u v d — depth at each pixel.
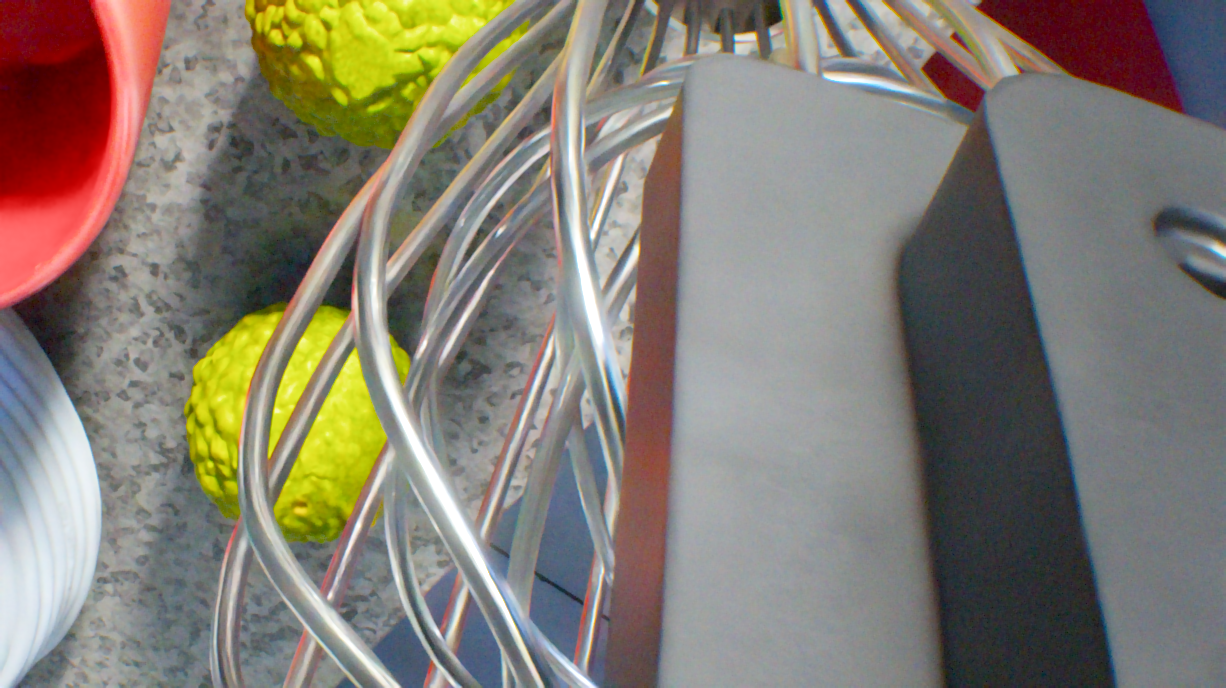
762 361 0.051
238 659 0.101
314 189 0.401
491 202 0.113
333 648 0.087
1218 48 1.181
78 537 0.437
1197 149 0.054
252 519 0.092
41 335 0.441
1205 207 0.051
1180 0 1.168
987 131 0.051
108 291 0.429
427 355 0.105
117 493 0.466
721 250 0.056
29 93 0.380
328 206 0.402
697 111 0.062
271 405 0.101
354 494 0.383
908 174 0.062
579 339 0.081
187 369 0.438
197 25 0.383
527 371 0.417
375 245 0.093
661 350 0.053
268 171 0.400
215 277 0.420
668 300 0.054
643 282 0.060
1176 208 0.050
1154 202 0.050
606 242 0.392
